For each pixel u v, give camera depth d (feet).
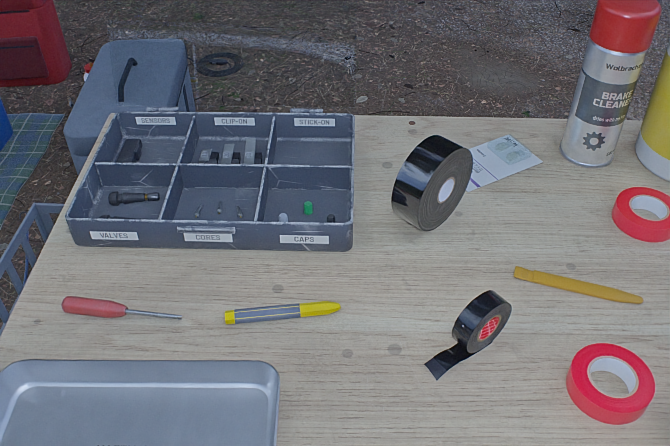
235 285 2.182
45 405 1.811
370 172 2.609
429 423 1.804
